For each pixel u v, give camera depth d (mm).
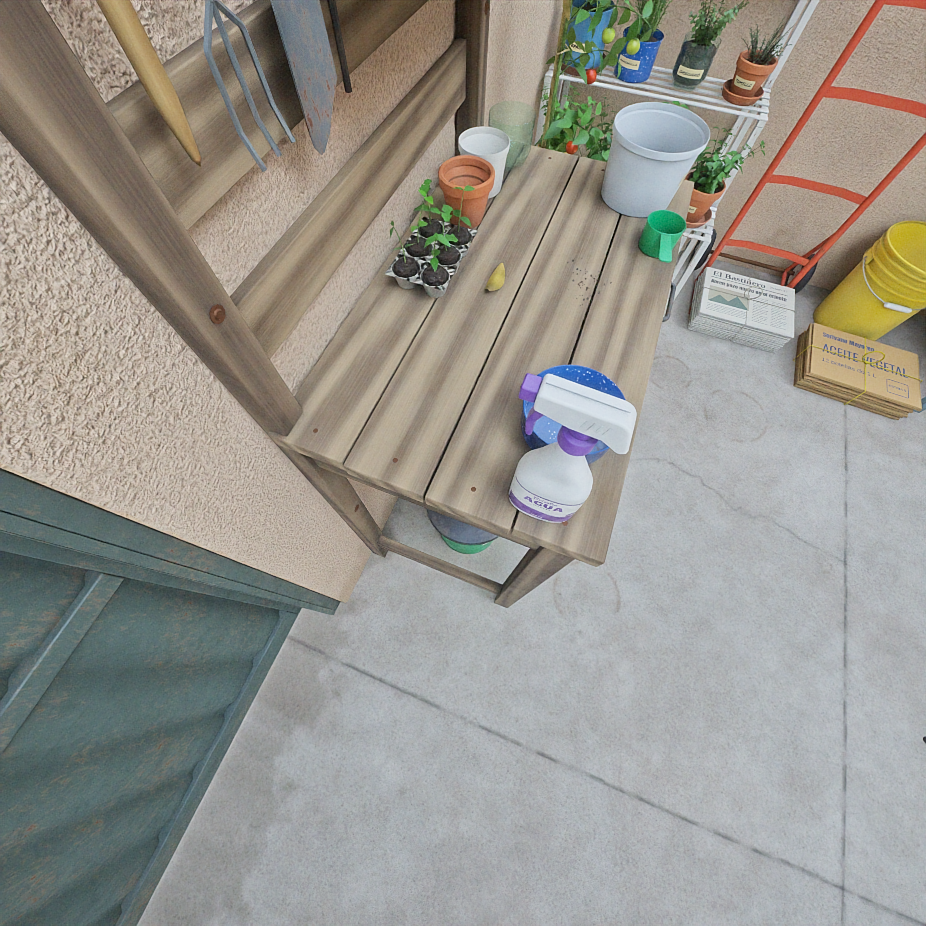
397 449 532
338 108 485
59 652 500
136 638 631
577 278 664
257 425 549
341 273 612
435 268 594
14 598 440
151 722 734
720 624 1203
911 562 1278
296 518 744
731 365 1606
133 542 446
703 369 1597
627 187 689
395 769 1054
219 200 381
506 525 489
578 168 792
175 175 312
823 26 1169
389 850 984
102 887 754
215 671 883
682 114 681
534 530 486
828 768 1051
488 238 705
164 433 413
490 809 1019
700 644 1180
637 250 693
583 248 694
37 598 464
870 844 984
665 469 1415
